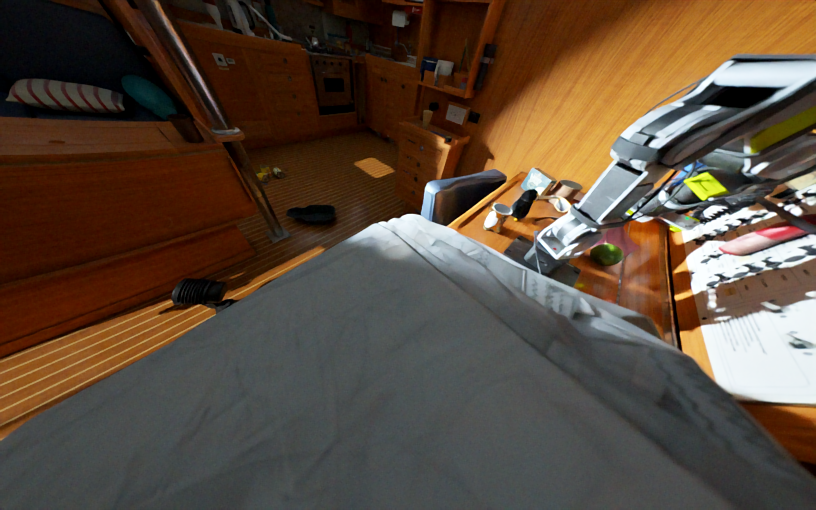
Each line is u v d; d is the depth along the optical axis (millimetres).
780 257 440
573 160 880
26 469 238
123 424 243
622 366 196
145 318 1065
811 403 304
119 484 195
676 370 189
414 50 2795
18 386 894
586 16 715
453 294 263
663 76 675
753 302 413
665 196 473
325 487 154
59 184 729
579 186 786
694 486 126
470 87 950
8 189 693
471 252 379
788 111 291
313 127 2725
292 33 2544
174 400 246
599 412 151
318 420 188
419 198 1388
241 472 177
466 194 907
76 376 913
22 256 775
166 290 1154
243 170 1128
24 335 950
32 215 737
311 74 2394
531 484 127
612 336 213
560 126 859
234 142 1034
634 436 141
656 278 590
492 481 130
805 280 391
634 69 698
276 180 2049
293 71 2269
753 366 355
